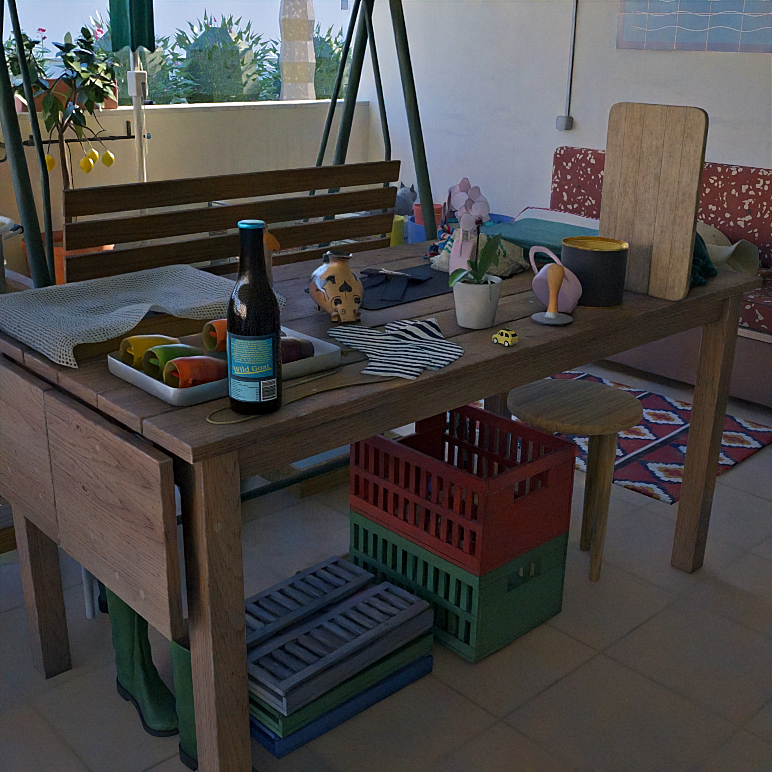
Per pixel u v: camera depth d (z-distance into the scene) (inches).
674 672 77.95
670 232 74.23
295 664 68.61
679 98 161.32
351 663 70.15
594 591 89.64
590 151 170.96
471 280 66.56
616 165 76.54
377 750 68.71
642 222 75.90
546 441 81.96
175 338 57.82
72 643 80.19
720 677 77.37
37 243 80.05
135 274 72.30
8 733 69.37
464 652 78.48
